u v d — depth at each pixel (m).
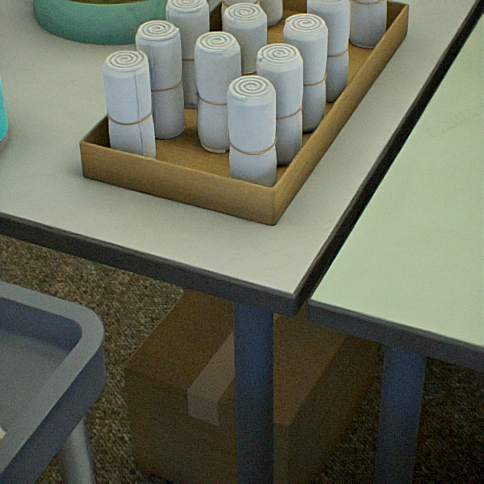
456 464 1.754
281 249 0.995
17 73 1.242
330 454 1.770
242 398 1.133
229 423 1.584
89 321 0.778
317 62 1.079
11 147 1.128
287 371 1.610
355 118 1.157
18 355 0.805
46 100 1.196
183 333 1.676
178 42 1.072
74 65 1.252
